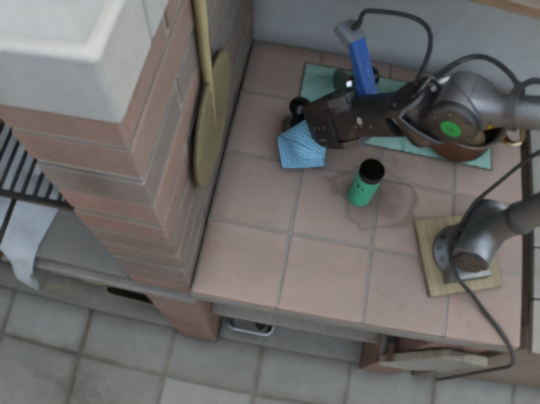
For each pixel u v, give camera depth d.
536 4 0.599
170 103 0.530
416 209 0.959
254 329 1.662
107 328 1.680
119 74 0.336
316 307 0.880
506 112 0.551
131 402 1.590
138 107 0.424
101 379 1.613
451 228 0.922
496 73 1.046
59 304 1.702
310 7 0.986
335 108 0.775
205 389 1.619
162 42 0.453
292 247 0.921
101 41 0.299
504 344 0.864
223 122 0.827
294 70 1.071
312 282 0.897
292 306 0.879
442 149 0.964
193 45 0.578
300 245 0.923
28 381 1.594
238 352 1.670
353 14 0.981
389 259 0.919
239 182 0.966
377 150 1.005
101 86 0.319
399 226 0.945
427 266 0.907
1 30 0.296
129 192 0.515
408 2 0.921
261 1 0.995
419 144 0.674
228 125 1.000
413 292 0.897
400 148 1.007
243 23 0.927
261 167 0.980
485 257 0.777
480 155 0.969
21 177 1.007
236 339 1.650
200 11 0.529
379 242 0.931
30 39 0.296
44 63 0.303
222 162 0.983
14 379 1.593
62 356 1.634
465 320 0.879
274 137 1.006
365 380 1.649
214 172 0.935
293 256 0.914
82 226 0.982
